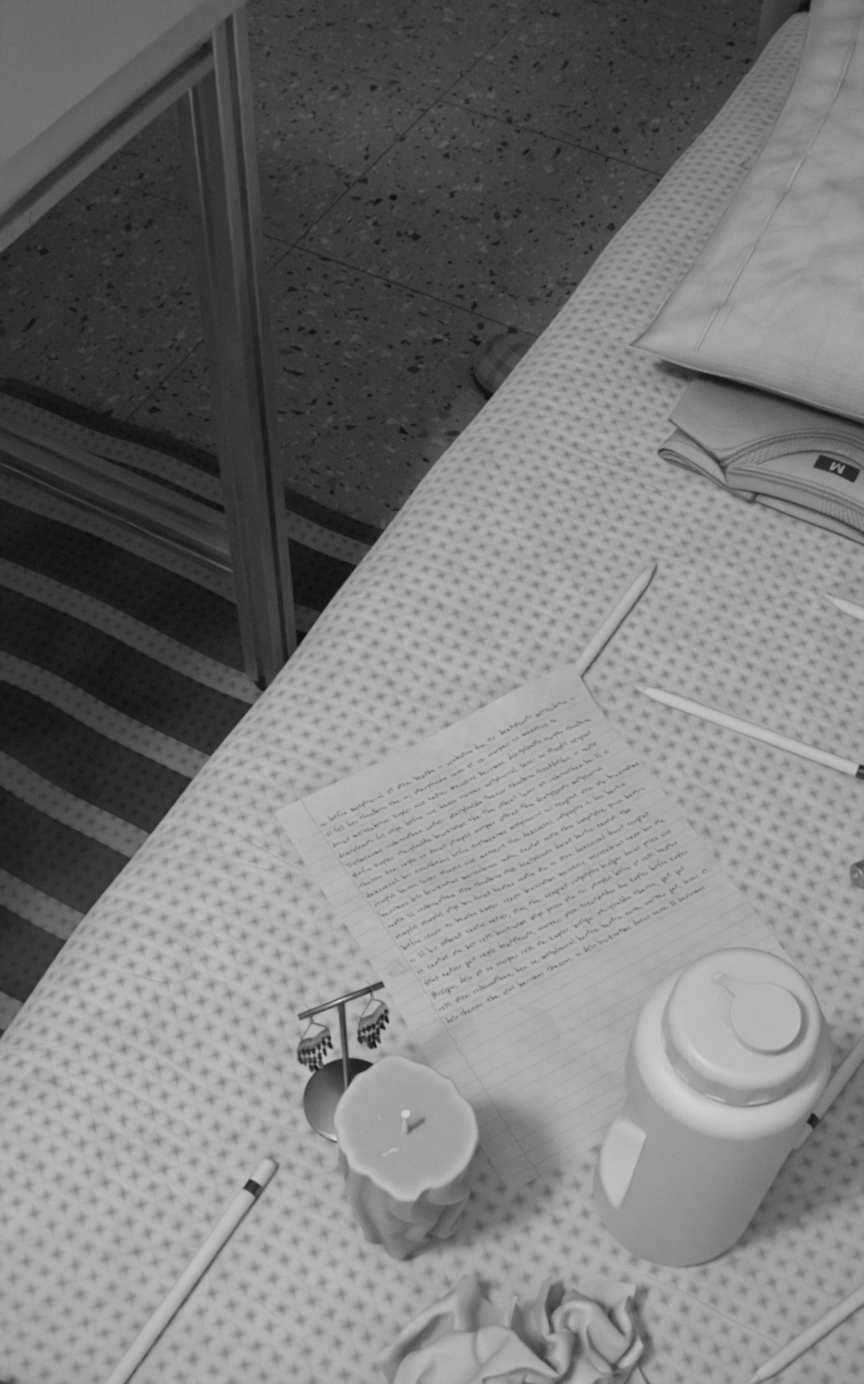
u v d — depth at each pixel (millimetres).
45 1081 939
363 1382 843
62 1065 944
